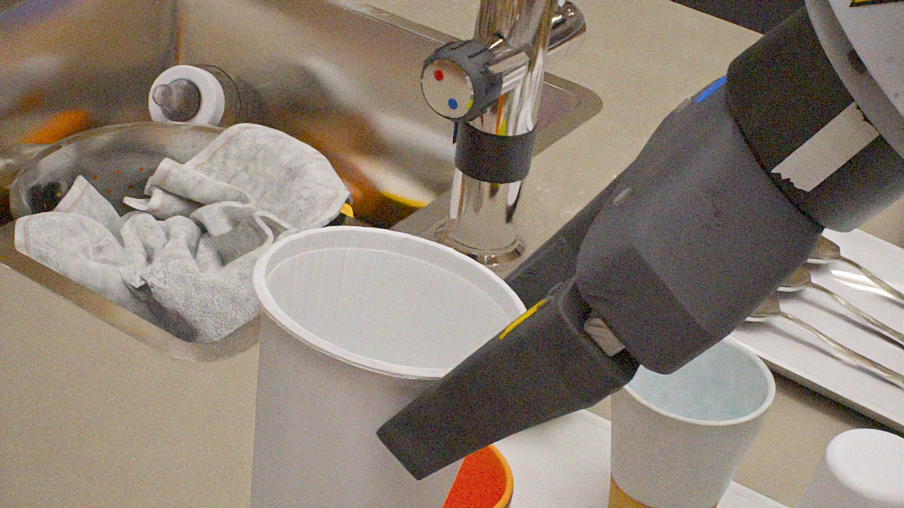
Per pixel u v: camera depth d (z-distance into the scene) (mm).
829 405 902
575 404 369
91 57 1337
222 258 1199
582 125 1170
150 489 767
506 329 380
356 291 478
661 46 1317
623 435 747
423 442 412
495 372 382
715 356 782
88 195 1217
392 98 1315
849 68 337
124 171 1268
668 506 754
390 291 479
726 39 1350
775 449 860
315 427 425
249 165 1265
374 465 428
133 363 853
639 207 352
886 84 325
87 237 1115
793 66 353
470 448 406
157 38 1406
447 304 475
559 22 947
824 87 347
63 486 760
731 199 352
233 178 1273
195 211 1224
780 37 361
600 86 1233
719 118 365
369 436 422
